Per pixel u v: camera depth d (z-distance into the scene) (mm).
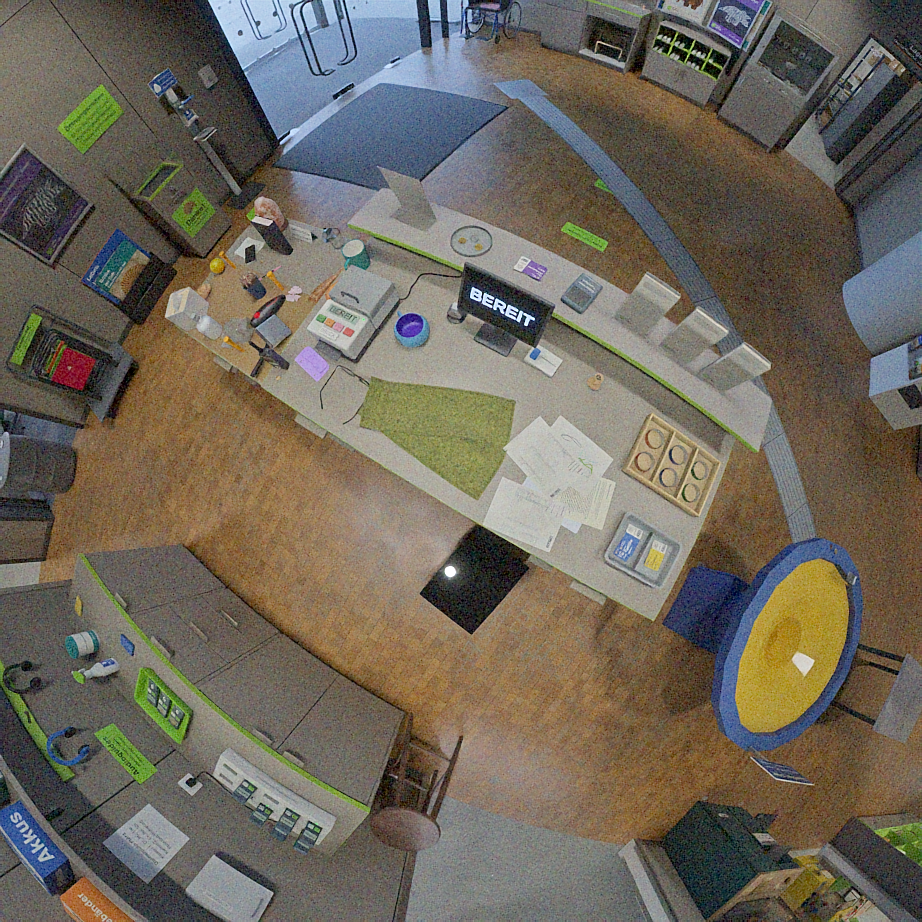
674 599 1877
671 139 2354
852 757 1594
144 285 1966
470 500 1009
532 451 1023
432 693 1824
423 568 1913
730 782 1673
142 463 1988
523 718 1801
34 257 976
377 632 1869
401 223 955
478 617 1702
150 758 793
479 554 1740
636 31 1876
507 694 1822
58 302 1338
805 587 1070
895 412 1862
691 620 1621
